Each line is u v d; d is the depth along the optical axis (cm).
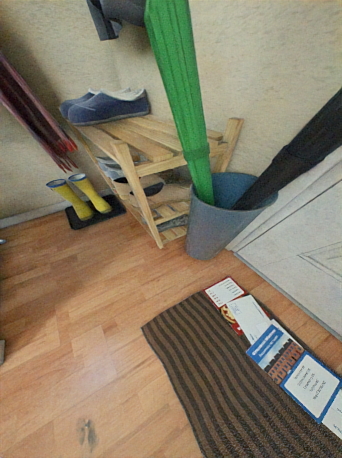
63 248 70.7
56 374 40.6
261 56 21.0
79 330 47.4
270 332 43.4
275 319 46.1
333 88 17.7
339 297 34.9
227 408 34.8
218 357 40.9
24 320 50.2
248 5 19.1
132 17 27.0
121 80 53.8
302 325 45.5
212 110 32.1
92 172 80.7
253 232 45.8
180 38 12.8
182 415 34.7
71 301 53.7
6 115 49.6
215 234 34.5
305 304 46.7
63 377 40.1
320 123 11.9
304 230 31.8
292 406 34.5
